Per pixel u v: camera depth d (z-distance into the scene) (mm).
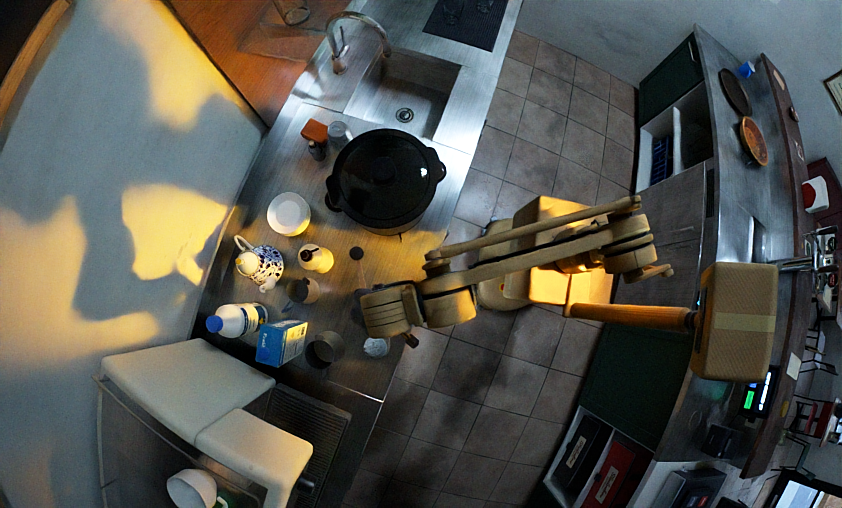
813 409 1134
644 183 1785
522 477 1616
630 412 1144
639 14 1395
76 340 374
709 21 1072
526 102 1975
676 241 1250
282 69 788
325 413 732
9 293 208
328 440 755
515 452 1646
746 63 1012
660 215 1438
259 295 889
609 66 1990
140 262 545
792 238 788
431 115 1190
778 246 884
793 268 718
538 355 1739
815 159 1112
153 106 445
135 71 365
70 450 313
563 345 1747
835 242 480
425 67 1093
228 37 529
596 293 955
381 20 1039
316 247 784
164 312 668
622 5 1409
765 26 751
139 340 580
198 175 664
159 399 417
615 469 1063
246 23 556
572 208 998
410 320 479
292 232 865
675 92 1430
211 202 755
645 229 426
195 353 674
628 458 1026
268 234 915
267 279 821
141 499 354
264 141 865
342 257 909
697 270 1048
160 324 658
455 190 941
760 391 690
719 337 296
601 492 1056
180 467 377
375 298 467
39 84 187
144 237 541
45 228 278
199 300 794
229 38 533
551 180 1894
